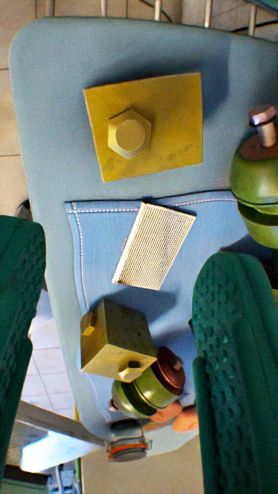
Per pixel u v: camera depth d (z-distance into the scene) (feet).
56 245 0.783
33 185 0.672
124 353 0.799
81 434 1.858
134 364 0.830
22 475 1.576
